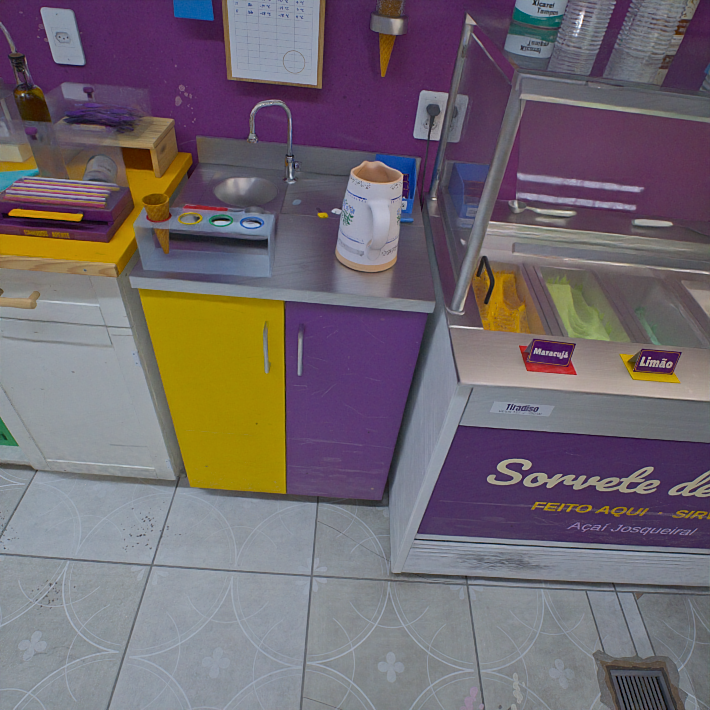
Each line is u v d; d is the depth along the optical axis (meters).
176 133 1.304
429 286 1.000
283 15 1.086
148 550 1.427
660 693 1.273
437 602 1.398
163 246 0.953
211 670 1.224
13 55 0.944
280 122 1.280
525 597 1.429
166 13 1.115
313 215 1.169
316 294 0.958
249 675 1.224
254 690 1.202
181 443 1.329
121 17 1.121
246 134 1.303
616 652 1.338
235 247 1.039
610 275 1.243
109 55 1.176
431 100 1.228
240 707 1.174
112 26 1.133
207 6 1.073
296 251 1.049
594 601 1.436
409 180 1.328
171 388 1.175
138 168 1.224
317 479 1.437
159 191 1.146
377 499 1.508
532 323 1.116
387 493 1.639
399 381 1.141
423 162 1.346
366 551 1.488
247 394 1.184
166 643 1.258
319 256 1.043
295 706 1.186
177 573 1.389
